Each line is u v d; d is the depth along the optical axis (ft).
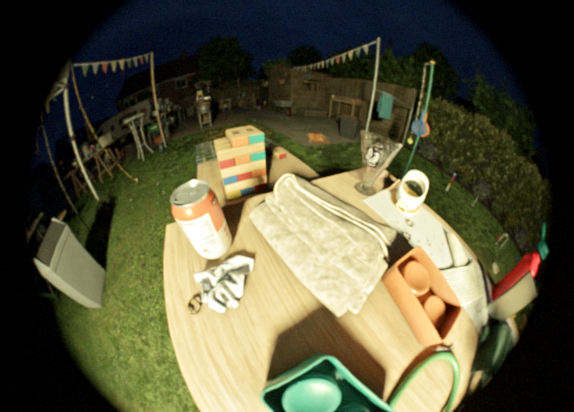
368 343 0.410
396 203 1.101
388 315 0.492
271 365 0.365
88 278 1.000
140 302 1.674
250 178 1.976
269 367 0.358
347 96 15.271
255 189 2.120
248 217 0.960
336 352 0.401
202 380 0.257
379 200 1.135
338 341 0.438
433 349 0.272
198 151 7.352
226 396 0.224
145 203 3.933
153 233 3.038
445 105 6.337
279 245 0.725
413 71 10.735
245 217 0.959
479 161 5.150
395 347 0.363
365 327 0.470
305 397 0.209
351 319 0.508
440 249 0.729
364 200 1.125
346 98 15.194
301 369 0.285
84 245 1.939
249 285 0.631
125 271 2.038
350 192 1.207
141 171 5.937
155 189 4.581
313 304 0.573
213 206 0.559
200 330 0.435
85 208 3.311
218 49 23.298
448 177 6.957
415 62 15.347
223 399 0.208
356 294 0.529
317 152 7.081
